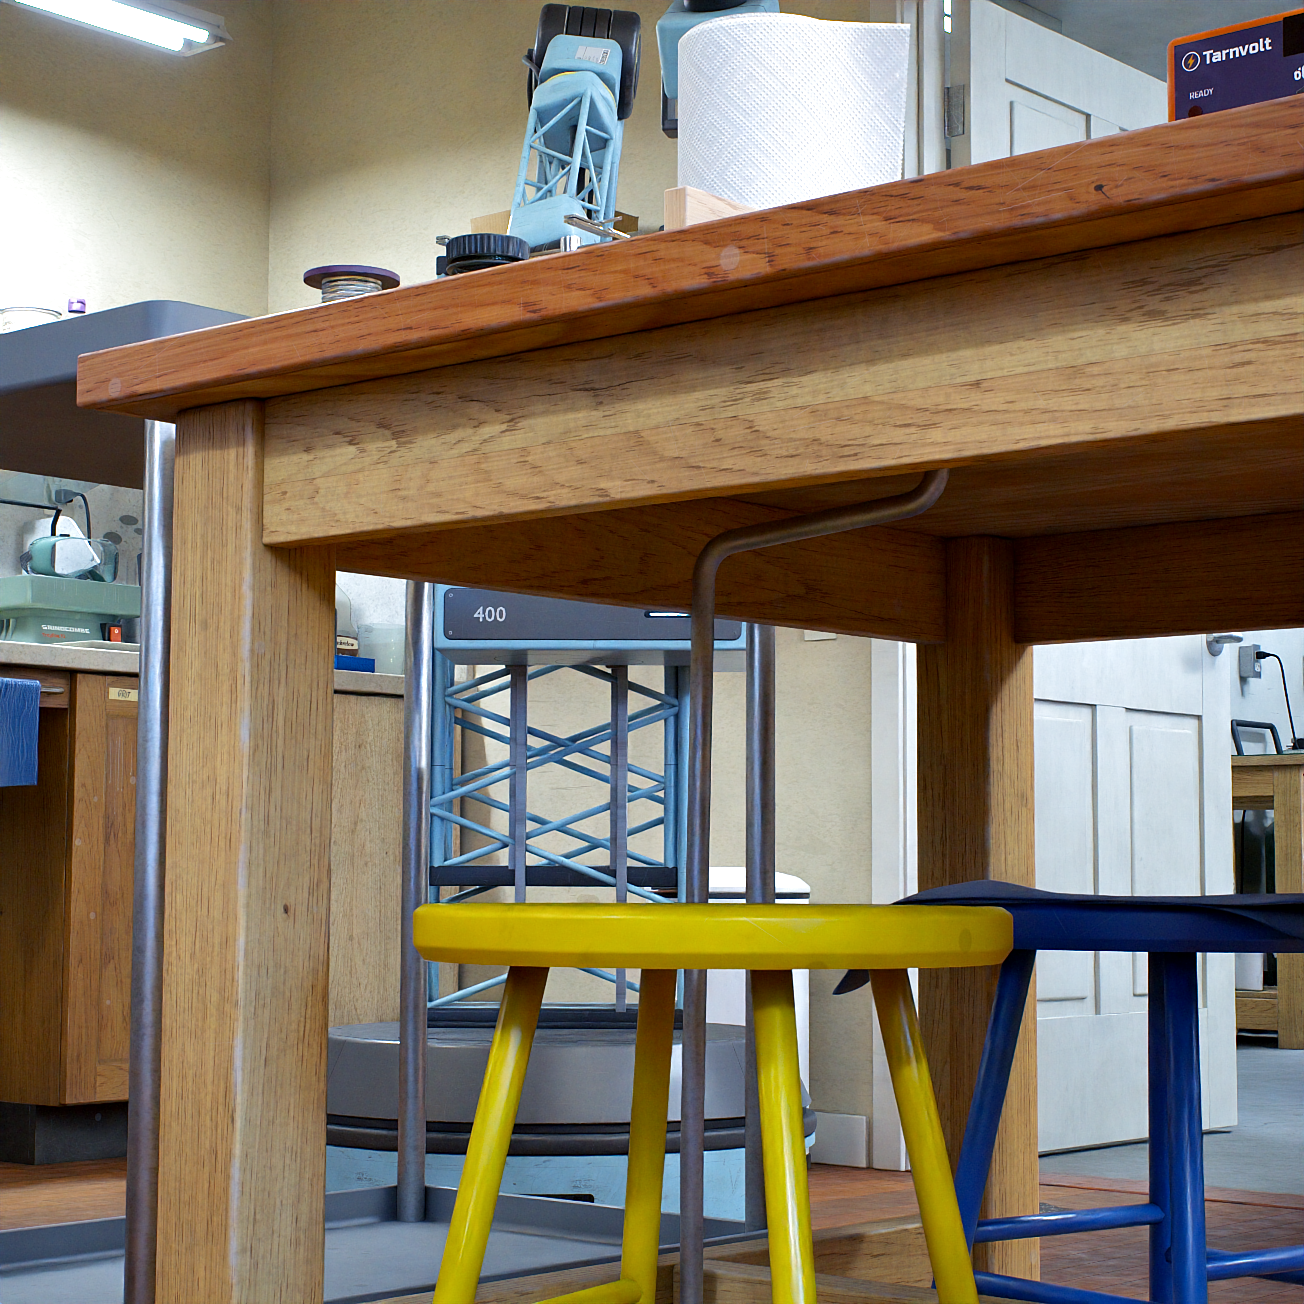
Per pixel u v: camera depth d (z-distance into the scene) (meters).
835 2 4.561
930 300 1.177
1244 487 1.797
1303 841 7.578
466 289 1.306
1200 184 1.033
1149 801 4.845
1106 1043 4.675
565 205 2.493
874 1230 1.906
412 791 2.351
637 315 1.261
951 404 1.166
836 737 4.443
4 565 4.974
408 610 2.370
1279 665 8.874
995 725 2.031
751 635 2.101
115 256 5.226
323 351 1.375
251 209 5.504
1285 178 1.013
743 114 1.745
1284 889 7.597
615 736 3.069
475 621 2.872
